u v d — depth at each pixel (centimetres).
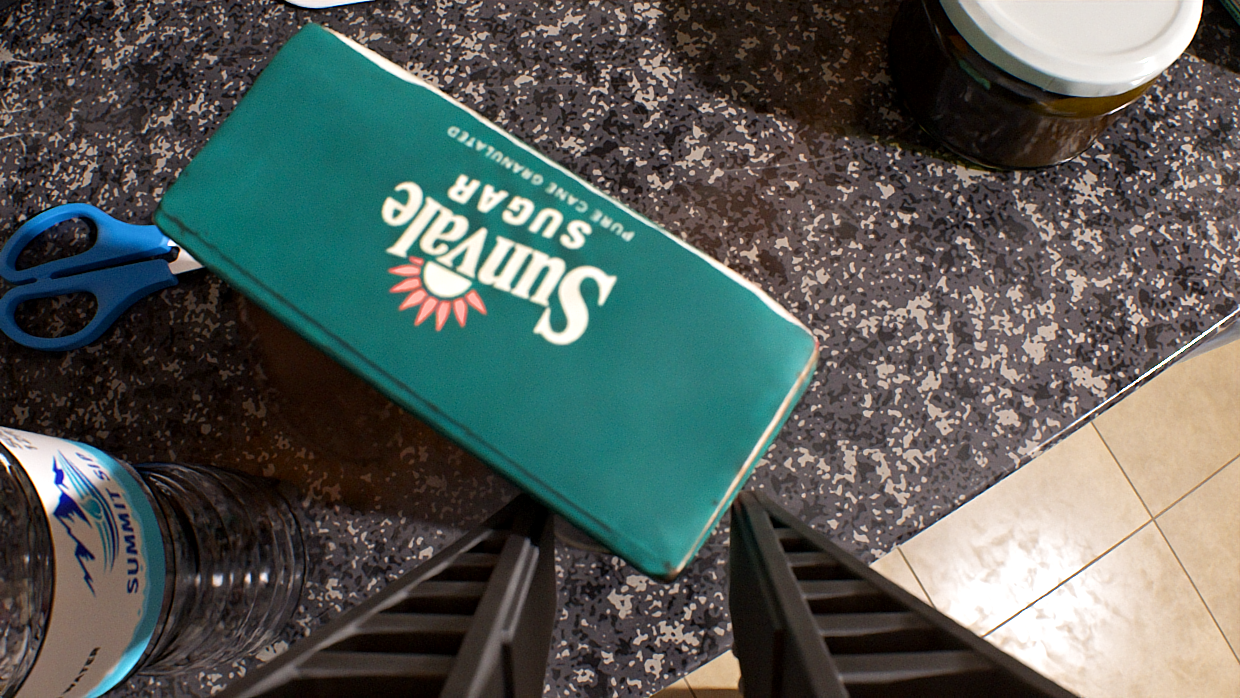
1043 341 28.9
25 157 32.3
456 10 32.8
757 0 32.4
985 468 28.0
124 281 30.1
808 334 11.6
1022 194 30.1
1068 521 115.0
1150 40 24.0
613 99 31.6
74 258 30.4
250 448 29.2
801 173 30.6
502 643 9.2
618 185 30.8
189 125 32.2
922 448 28.2
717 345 11.3
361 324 11.5
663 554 10.7
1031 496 116.1
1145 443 116.9
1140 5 24.4
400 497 28.6
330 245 11.8
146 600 17.5
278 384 29.6
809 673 7.9
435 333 11.4
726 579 27.5
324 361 29.7
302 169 12.1
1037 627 112.0
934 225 30.0
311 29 12.7
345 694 8.1
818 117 31.1
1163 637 110.6
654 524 10.8
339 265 11.7
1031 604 112.7
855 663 8.1
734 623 13.1
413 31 32.7
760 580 10.5
